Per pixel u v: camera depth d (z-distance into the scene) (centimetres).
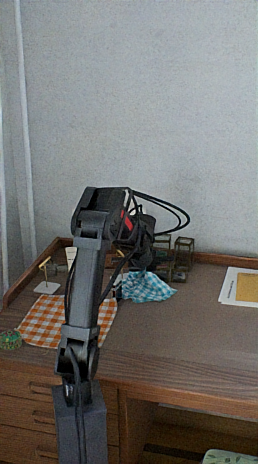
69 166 197.0
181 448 216.6
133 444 150.8
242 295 167.5
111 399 140.0
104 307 164.6
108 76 181.2
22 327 156.2
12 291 167.3
